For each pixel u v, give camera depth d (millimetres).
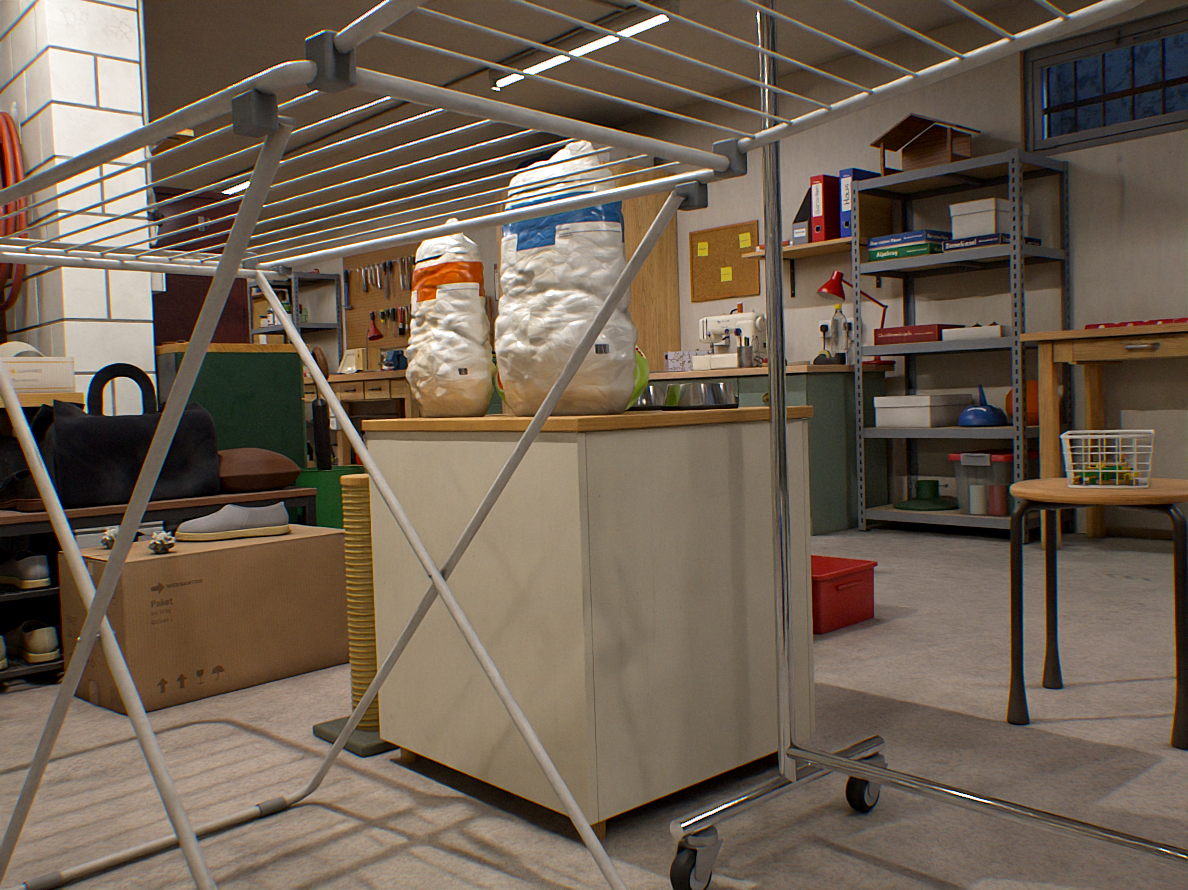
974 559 3945
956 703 2171
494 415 1965
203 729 2167
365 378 7598
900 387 5151
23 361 2864
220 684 2424
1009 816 1255
